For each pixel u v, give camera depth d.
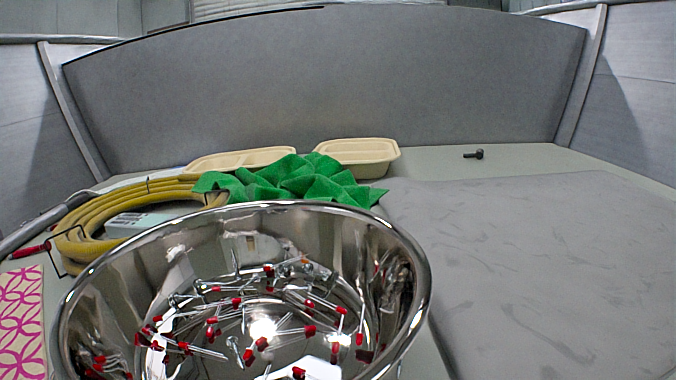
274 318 0.219
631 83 0.552
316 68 0.731
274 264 0.289
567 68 0.750
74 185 0.634
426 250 0.284
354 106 0.769
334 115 0.775
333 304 0.240
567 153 0.694
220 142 0.778
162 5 3.630
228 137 0.775
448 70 0.747
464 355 0.165
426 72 0.747
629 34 0.548
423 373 0.170
